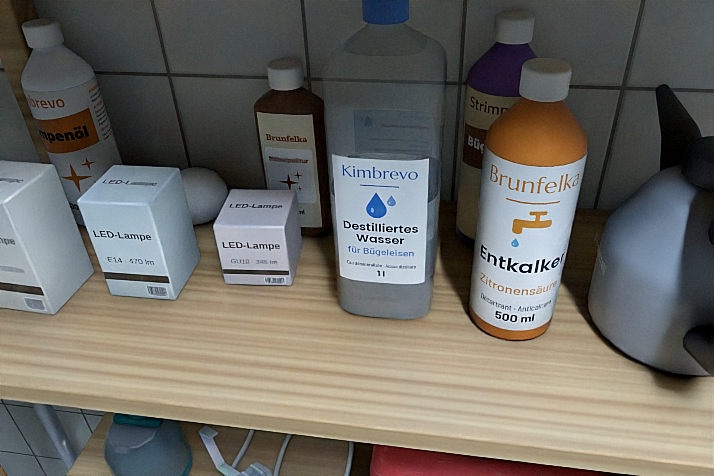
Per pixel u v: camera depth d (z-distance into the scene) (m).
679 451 0.385
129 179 0.497
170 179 0.498
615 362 0.449
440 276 0.538
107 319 0.505
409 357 0.459
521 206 0.396
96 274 0.556
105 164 0.593
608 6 0.512
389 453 0.551
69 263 0.522
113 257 0.502
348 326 0.489
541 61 0.377
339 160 0.413
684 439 0.392
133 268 0.506
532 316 0.452
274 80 0.505
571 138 0.377
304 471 0.739
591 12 0.516
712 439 0.392
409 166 0.405
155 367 0.458
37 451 1.108
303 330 0.487
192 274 0.552
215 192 0.589
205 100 0.626
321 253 0.572
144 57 0.609
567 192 0.392
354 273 0.469
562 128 0.376
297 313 0.504
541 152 0.374
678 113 0.480
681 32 0.514
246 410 0.422
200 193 0.582
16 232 0.460
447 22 0.541
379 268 0.461
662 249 0.398
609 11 0.514
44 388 0.445
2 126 0.688
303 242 0.588
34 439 1.085
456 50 0.554
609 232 0.441
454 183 0.636
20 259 0.477
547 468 0.534
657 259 0.400
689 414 0.408
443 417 0.412
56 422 0.909
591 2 0.512
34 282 0.490
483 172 0.414
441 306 0.506
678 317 0.402
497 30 0.467
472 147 0.513
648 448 0.387
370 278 0.468
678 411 0.410
